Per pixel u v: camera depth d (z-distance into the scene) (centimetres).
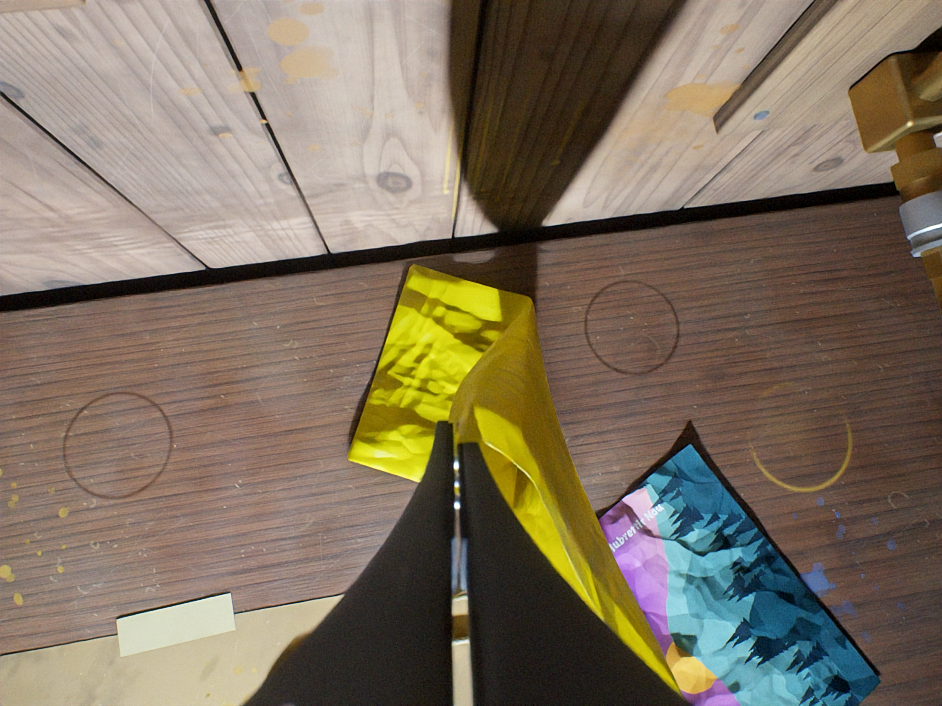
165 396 42.6
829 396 45.8
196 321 43.6
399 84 26.0
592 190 41.3
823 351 46.4
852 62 27.8
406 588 10.7
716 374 45.5
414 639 9.7
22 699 38.7
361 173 33.6
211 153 29.1
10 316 42.8
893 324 47.1
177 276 45.2
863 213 48.6
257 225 38.3
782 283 47.1
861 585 43.5
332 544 41.6
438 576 11.0
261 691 8.9
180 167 29.9
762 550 43.3
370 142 30.4
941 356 46.9
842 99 31.3
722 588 42.7
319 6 20.8
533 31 24.0
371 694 8.8
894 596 43.5
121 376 42.6
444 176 35.6
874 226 48.5
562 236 50.2
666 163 38.8
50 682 39.0
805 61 27.1
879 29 25.5
